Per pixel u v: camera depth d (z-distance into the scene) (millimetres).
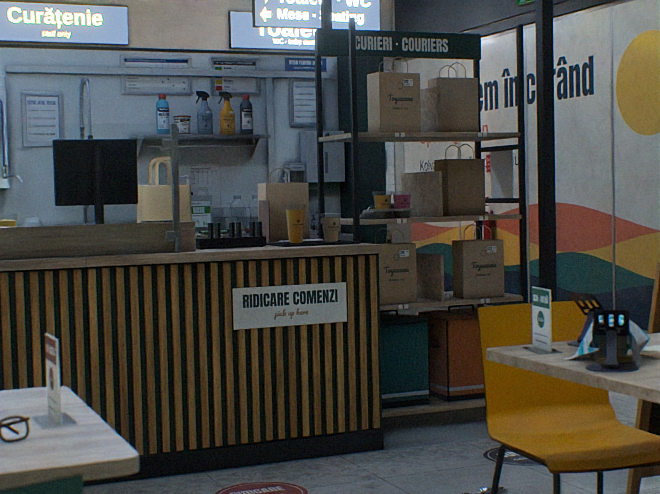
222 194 7134
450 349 5291
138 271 4347
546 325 2564
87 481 4288
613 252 7950
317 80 5342
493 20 9361
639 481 3585
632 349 2394
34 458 1638
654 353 2490
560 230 8557
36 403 2080
